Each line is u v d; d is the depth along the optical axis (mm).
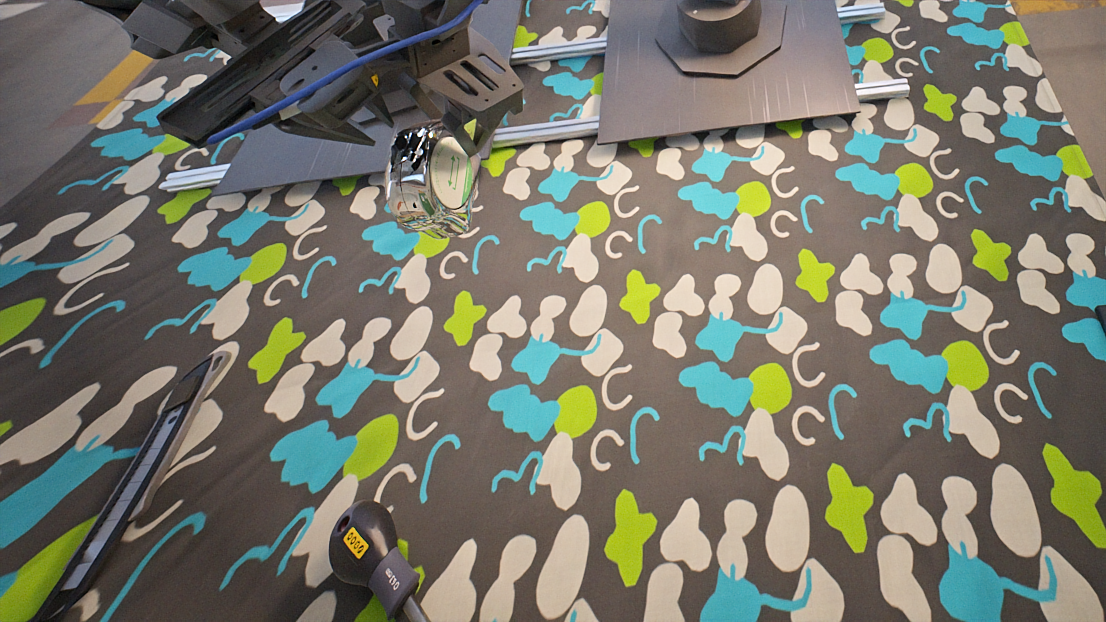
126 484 736
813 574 614
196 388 775
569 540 646
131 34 514
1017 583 605
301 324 808
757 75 958
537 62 1049
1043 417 673
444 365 758
